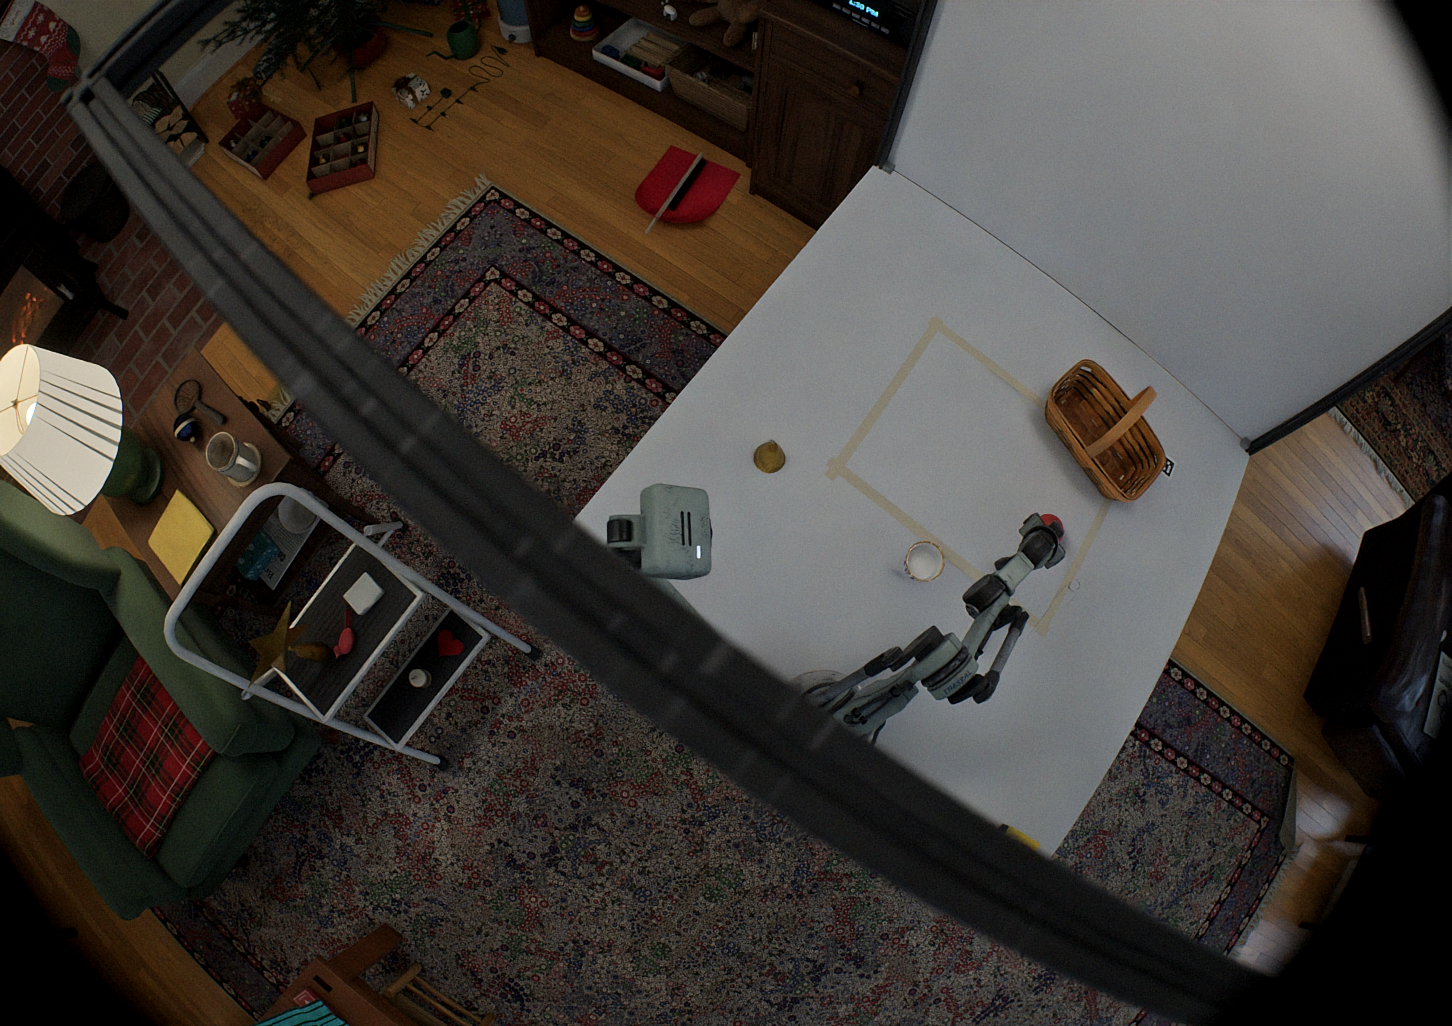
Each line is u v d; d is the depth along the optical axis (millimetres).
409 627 1890
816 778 123
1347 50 541
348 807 1708
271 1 1907
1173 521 1193
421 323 2194
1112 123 976
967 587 1168
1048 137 1100
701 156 2319
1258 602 1855
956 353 1309
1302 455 2021
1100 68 911
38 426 928
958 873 115
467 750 1779
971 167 1290
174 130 2276
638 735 1799
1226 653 1808
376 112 2468
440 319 2197
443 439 140
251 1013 1409
